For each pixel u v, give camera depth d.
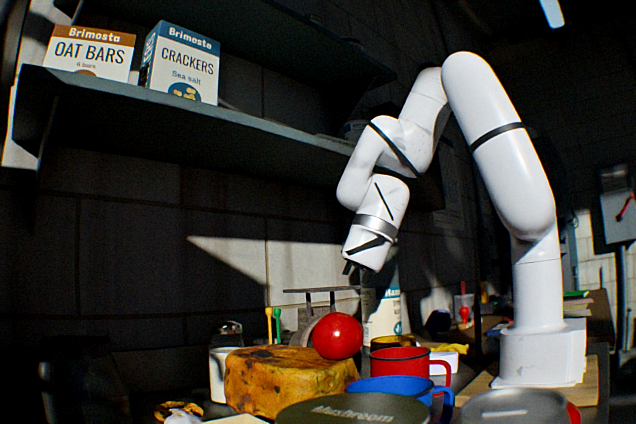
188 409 0.453
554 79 2.713
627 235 2.086
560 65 2.651
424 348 0.495
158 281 0.633
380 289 0.837
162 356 0.592
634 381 1.666
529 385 0.394
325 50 0.824
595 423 0.254
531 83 2.898
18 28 0.187
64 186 0.532
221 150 0.637
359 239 0.604
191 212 0.702
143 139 0.554
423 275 1.287
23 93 0.347
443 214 1.471
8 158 0.461
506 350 0.444
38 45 0.499
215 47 0.622
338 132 1.028
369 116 1.194
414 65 1.559
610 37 2.194
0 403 0.248
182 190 0.695
